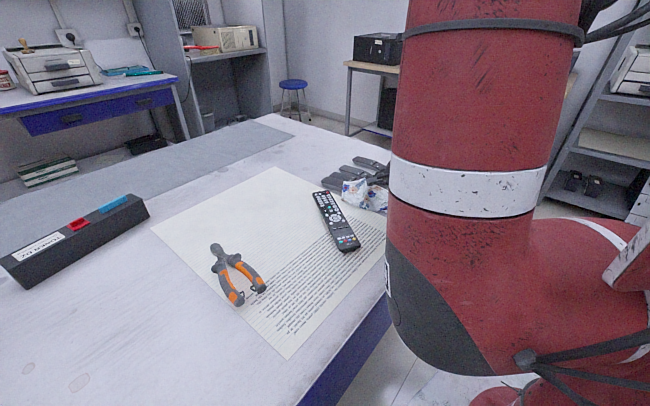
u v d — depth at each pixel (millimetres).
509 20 140
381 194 784
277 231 669
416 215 201
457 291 202
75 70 1703
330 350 443
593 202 1851
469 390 485
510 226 184
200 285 545
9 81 1721
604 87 1683
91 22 2054
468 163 170
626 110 1842
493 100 155
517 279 201
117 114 1873
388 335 1244
